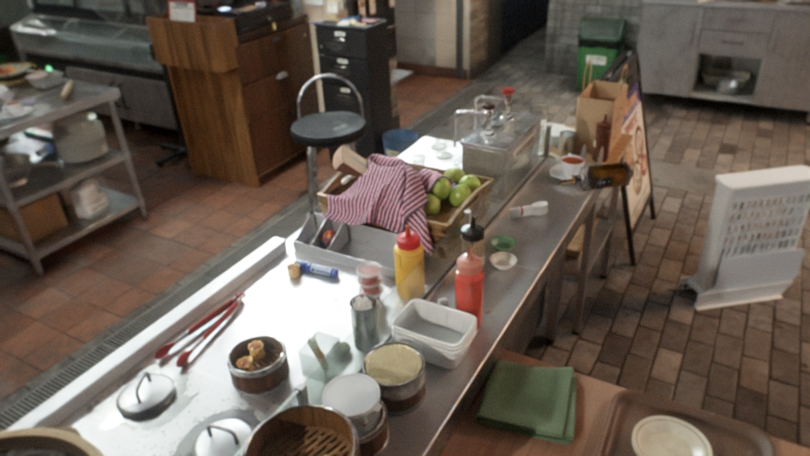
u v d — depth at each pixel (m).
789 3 4.363
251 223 3.706
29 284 3.237
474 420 1.341
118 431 1.252
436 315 1.433
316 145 2.759
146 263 3.366
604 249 2.995
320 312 1.564
